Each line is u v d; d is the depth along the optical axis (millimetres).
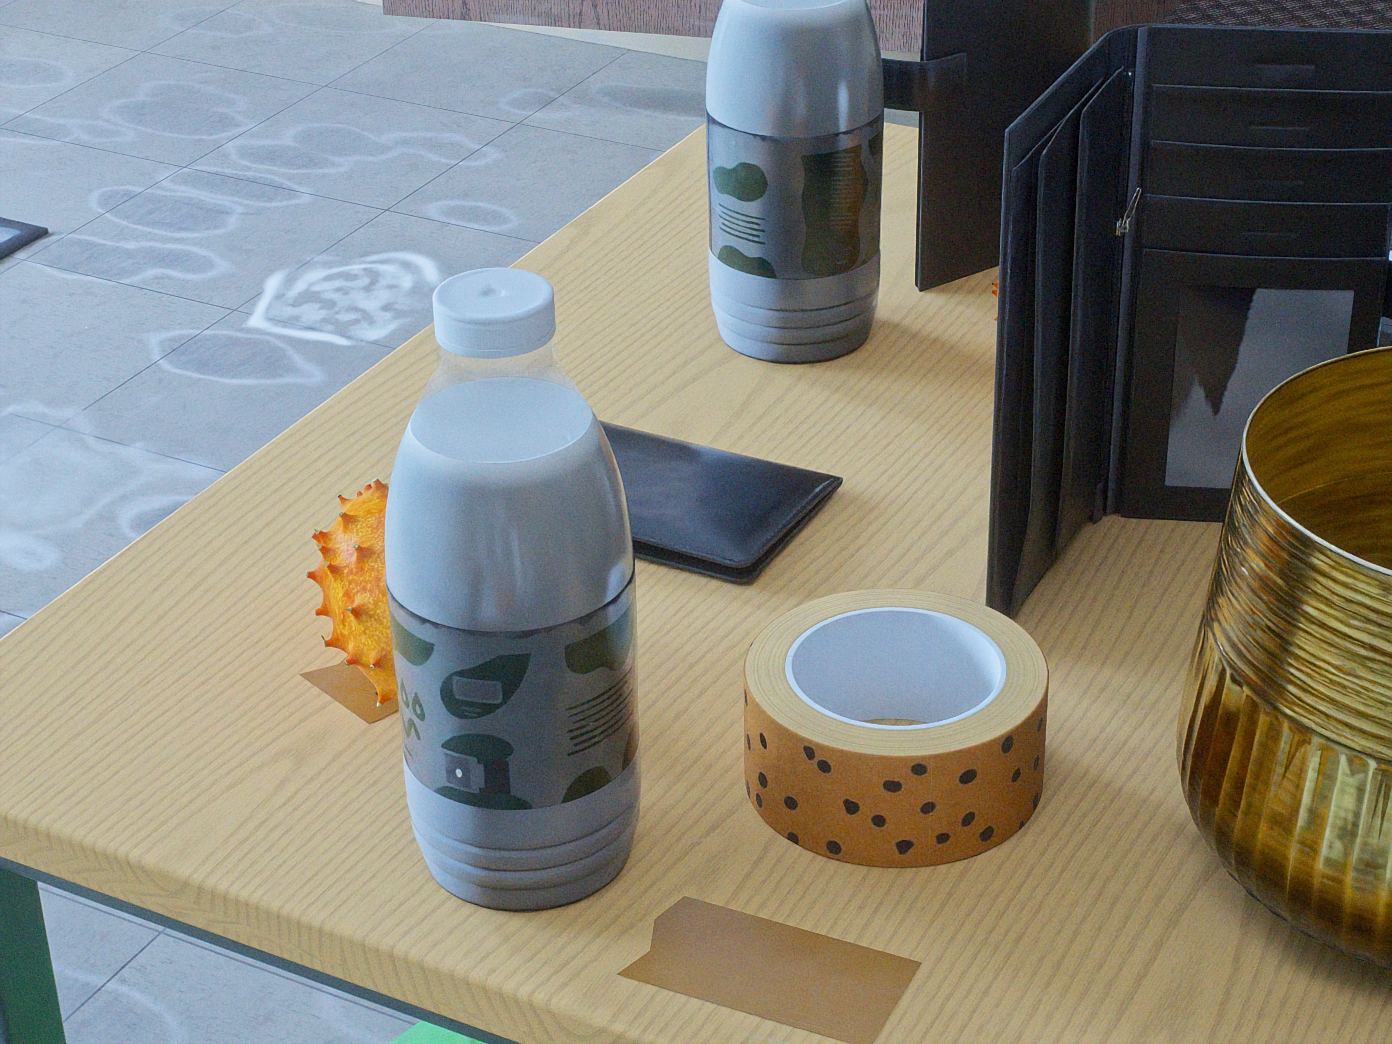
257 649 1097
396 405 1278
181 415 2804
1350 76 1064
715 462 1203
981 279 1385
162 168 3374
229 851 981
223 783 1017
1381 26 3727
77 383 2872
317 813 1000
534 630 882
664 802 1002
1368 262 1098
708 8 3376
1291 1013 894
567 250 1425
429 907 951
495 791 915
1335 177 1084
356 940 939
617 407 1272
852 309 1296
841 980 912
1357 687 839
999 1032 888
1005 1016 895
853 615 1018
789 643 1002
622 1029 894
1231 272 1109
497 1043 964
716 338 1332
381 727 1047
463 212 3239
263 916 957
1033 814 991
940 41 1310
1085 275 1066
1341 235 1096
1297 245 1100
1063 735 1034
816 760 951
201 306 3029
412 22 3814
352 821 995
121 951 2055
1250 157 1084
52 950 2057
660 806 1000
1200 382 1137
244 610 1123
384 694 1033
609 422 1259
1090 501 1155
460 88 3590
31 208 3275
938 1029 890
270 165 3376
